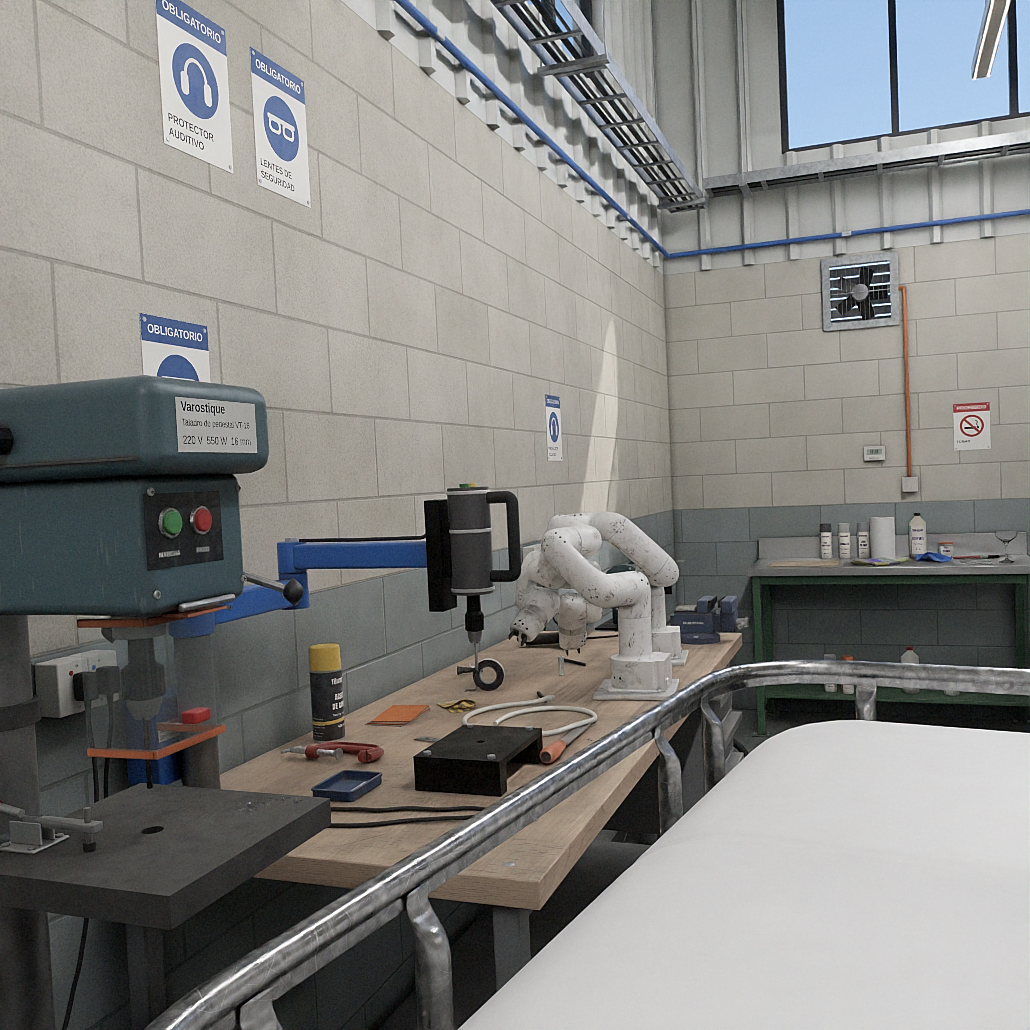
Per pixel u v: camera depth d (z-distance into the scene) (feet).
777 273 18.400
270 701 6.592
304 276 7.132
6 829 3.417
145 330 5.562
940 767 2.892
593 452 14.144
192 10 6.027
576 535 7.992
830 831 2.430
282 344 6.844
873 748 3.115
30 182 4.839
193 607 3.075
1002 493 17.294
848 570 16.386
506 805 2.402
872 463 18.011
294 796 3.575
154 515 2.961
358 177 7.920
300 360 7.051
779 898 2.067
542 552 7.994
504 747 5.659
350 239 7.772
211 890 2.910
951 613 17.692
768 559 18.501
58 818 3.168
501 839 2.383
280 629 6.725
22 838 3.179
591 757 2.809
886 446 17.911
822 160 17.087
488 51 10.561
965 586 17.587
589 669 8.812
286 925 6.693
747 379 18.700
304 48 7.218
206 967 5.905
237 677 6.266
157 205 5.691
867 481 18.058
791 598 18.648
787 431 18.500
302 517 7.018
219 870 2.947
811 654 18.579
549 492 12.228
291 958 1.718
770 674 3.968
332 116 7.566
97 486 2.976
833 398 18.181
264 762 6.287
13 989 3.435
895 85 17.667
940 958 1.788
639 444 16.844
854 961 1.792
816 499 18.388
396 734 6.837
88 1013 5.036
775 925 1.947
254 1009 1.647
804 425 18.387
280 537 6.756
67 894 2.869
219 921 6.031
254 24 6.640
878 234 17.755
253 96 6.597
